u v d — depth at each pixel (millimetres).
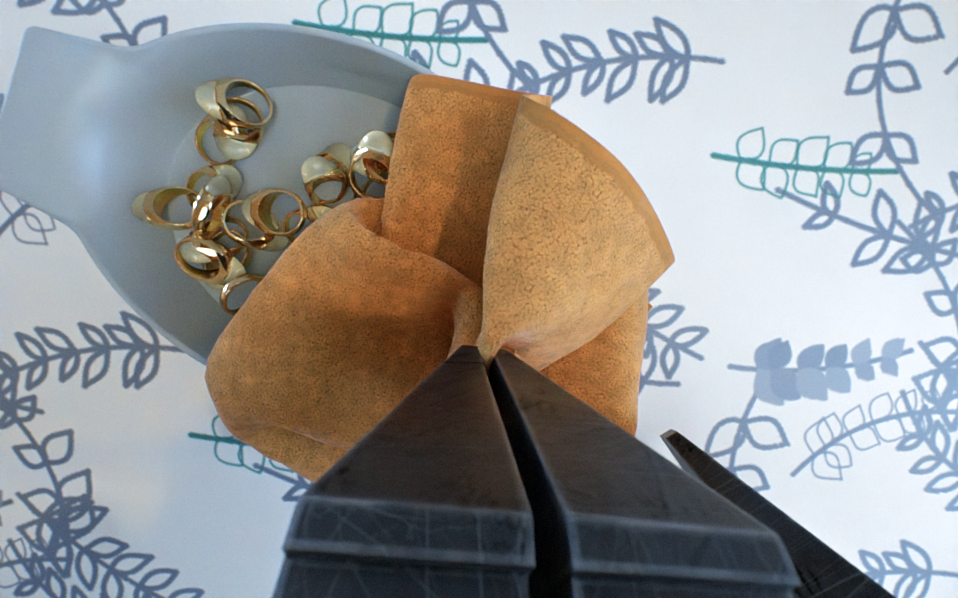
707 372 215
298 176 200
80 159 174
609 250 129
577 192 121
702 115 204
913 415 218
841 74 203
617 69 202
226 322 201
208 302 202
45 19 199
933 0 200
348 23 200
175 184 200
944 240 210
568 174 120
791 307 212
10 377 214
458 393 86
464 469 55
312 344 167
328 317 167
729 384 216
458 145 170
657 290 211
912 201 208
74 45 164
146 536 222
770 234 209
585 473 58
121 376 214
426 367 181
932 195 208
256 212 183
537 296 120
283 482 219
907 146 206
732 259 210
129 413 216
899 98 204
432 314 175
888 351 215
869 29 201
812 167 206
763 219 209
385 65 175
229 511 221
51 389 215
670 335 213
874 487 221
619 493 54
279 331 165
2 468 218
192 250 186
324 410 172
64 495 220
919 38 201
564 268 122
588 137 120
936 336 214
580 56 202
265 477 219
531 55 201
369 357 174
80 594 224
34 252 209
